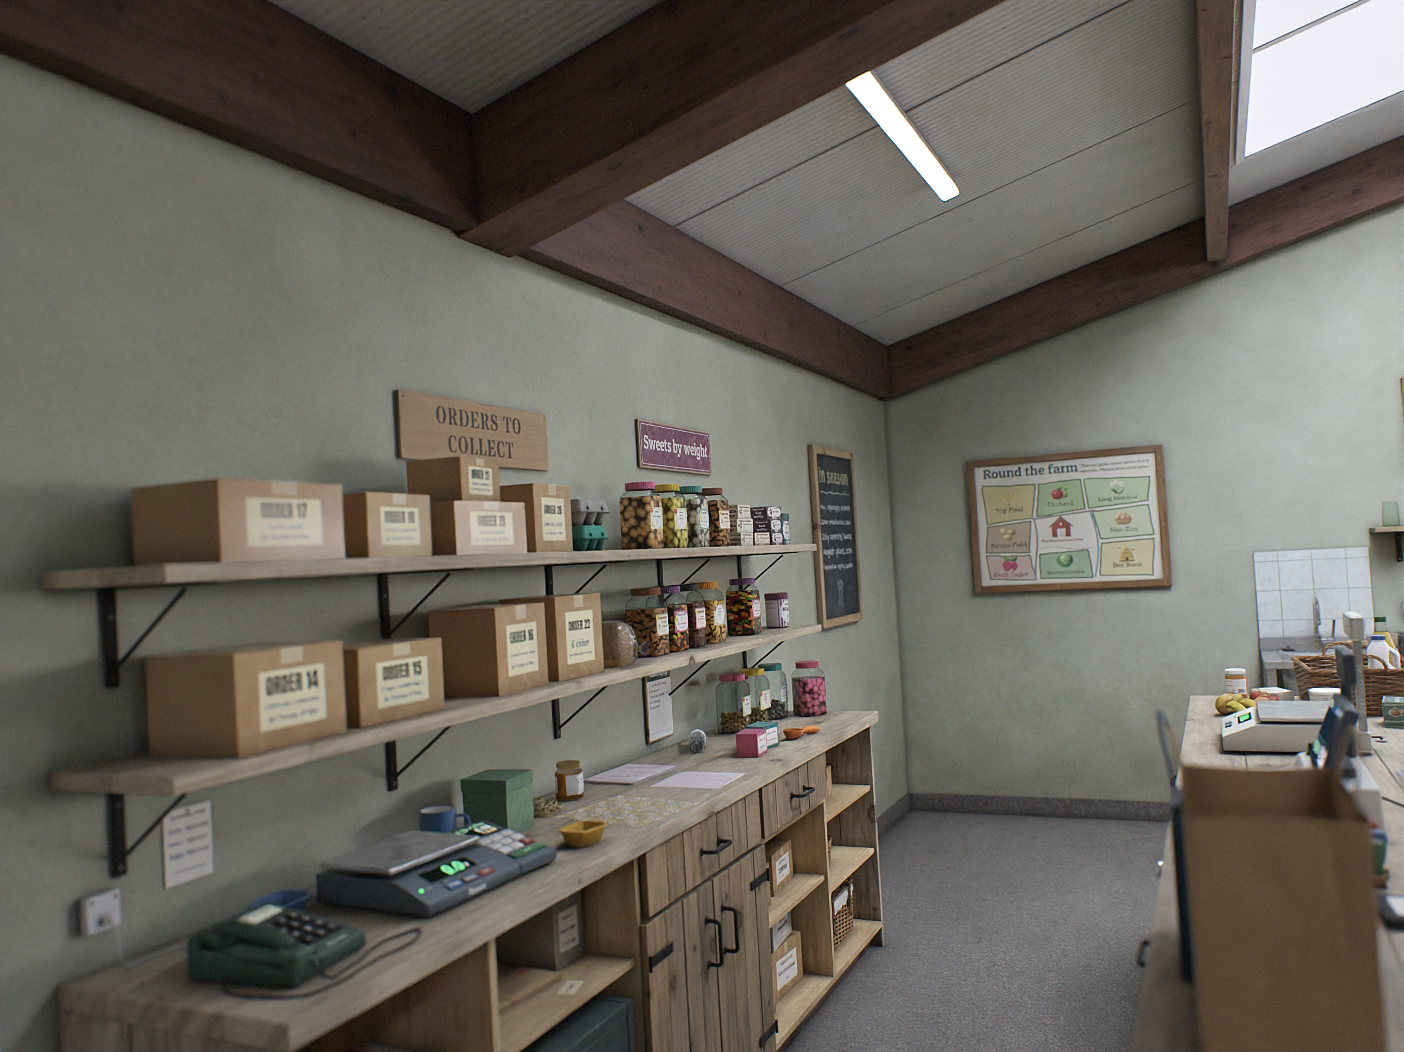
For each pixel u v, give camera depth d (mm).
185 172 2107
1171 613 5879
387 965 1782
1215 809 1423
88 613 1870
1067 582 6082
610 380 3556
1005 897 4771
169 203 2070
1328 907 1133
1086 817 6047
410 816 2566
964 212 4614
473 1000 2054
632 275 3589
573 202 2860
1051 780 6133
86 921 1812
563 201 2838
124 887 1898
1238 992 1162
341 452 2437
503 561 2467
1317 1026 1137
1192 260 5731
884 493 6419
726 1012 2896
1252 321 5721
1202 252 5712
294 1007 1628
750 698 3995
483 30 2525
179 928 1991
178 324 2071
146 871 1938
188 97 2038
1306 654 5425
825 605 5278
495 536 2513
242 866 2125
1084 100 3867
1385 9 3829
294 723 1939
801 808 3495
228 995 1691
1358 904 1120
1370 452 5499
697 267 4058
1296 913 1147
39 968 1756
